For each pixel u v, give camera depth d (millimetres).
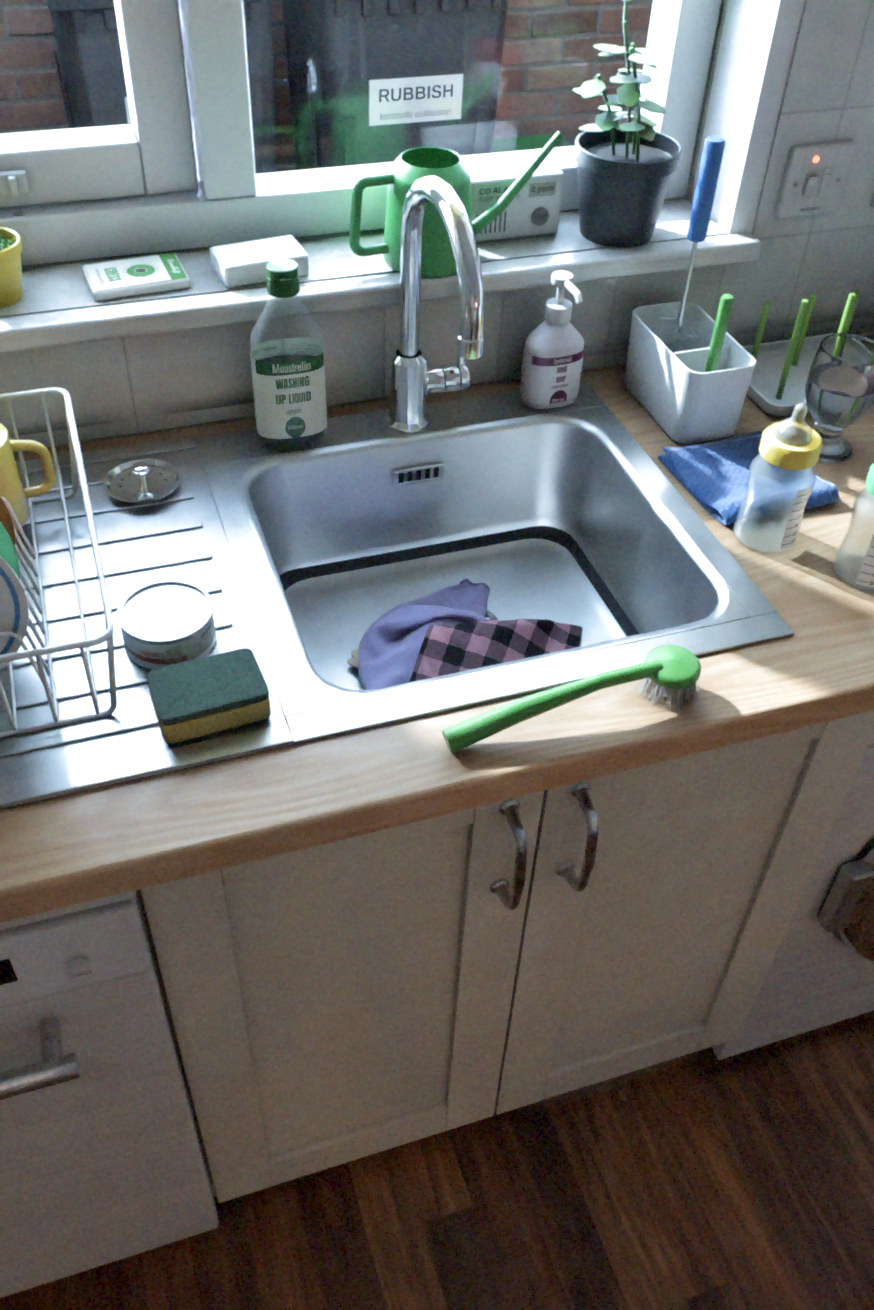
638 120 1287
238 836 905
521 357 1425
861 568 1140
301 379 1246
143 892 974
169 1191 1320
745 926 1397
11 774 940
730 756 1128
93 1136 1178
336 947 1144
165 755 956
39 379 1242
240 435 1321
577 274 1335
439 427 1348
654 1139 1644
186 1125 1226
